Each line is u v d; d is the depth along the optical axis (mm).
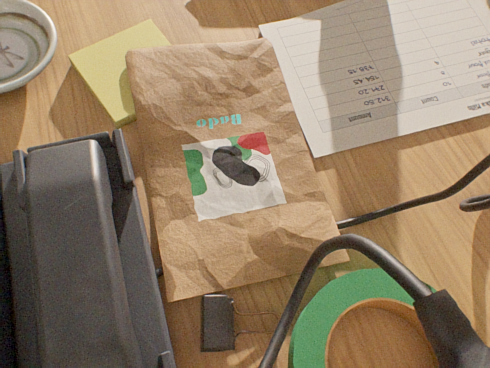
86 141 310
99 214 276
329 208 349
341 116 390
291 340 304
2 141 360
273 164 367
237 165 364
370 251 170
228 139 373
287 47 417
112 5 427
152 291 298
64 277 259
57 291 255
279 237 335
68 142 327
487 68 422
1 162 352
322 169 369
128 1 430
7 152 356
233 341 300
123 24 418
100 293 256
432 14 447
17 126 366
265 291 324
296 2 445
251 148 372
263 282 327
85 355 243
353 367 307
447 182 372
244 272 321
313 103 393
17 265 300
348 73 410
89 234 270
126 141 368
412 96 404
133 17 423
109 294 256
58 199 278
